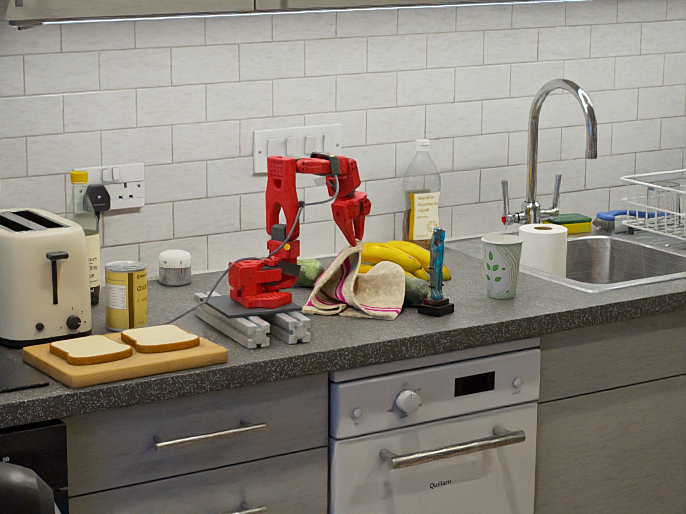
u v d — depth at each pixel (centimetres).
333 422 295.2
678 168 407.4
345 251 314.7
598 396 328.4
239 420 285.2
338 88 351.5
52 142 319.6
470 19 366.2
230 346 289.1
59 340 288.7
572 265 376.3
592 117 352.9
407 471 304.8
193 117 334.6
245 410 285.4
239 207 344.1
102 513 274.4
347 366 290.1
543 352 318.7
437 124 366.8
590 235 379.1
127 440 274.4
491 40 370.3
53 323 287.5
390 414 299.8
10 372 271.0
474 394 309.3
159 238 335.6
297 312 295.5
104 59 322.1
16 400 258.8
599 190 395.2
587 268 378.7
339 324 303.7
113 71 323.6
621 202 399.6
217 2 296.3
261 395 286.6
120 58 323.9
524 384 315.3
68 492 270.4
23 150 316.8
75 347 274.8
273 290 299.9
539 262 356.6
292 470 292.9
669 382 338.1
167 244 336.8
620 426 333.1
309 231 354.2
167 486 280.0
